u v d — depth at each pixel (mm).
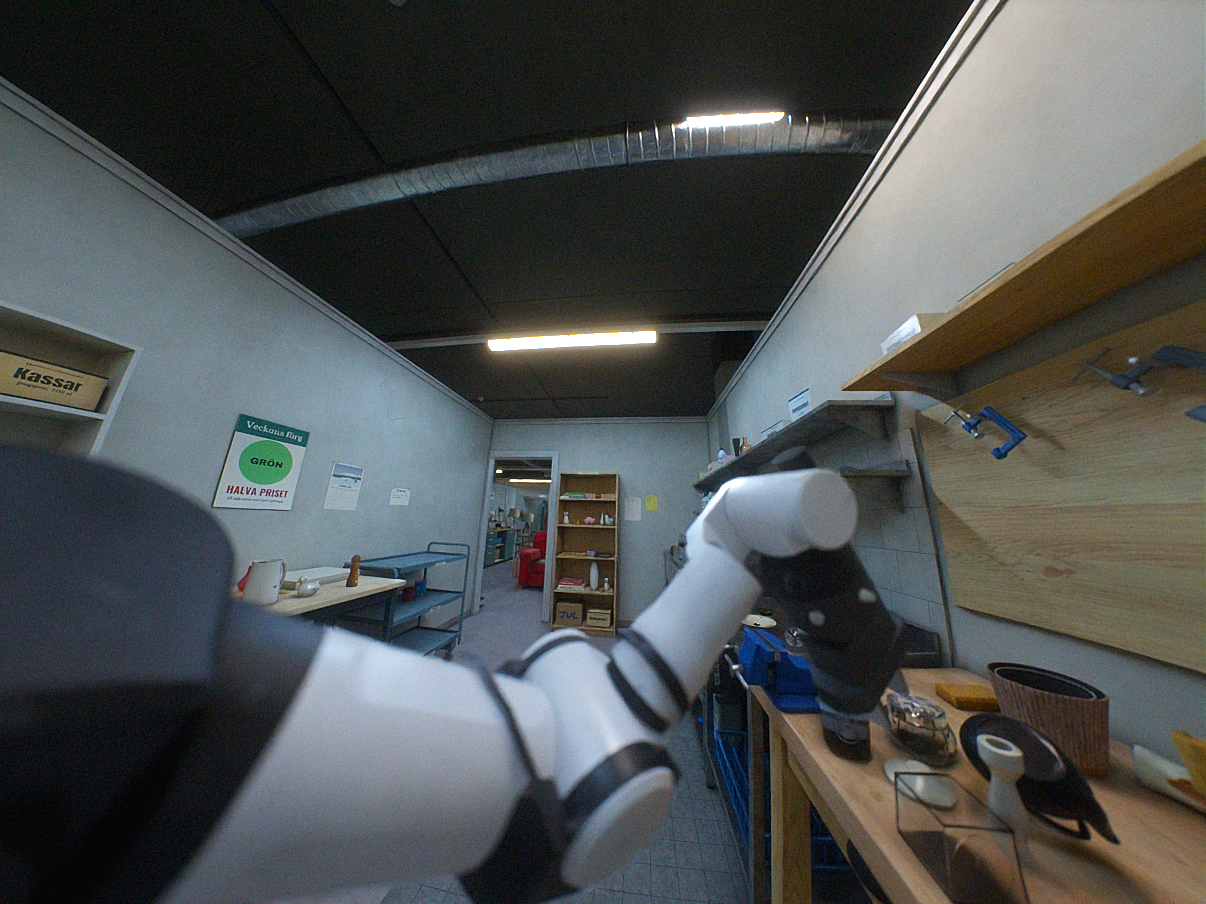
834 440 1297
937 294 787
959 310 531
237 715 81
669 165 1673
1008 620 605
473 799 119
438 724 124
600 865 136
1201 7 365
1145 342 395
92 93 1218
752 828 730
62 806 52
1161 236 335
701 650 208
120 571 71
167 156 1488
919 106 754
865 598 228
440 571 2952
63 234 821
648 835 156
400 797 102
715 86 1298
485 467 3892
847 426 1189
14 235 749
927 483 841
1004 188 585
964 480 714
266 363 1472
